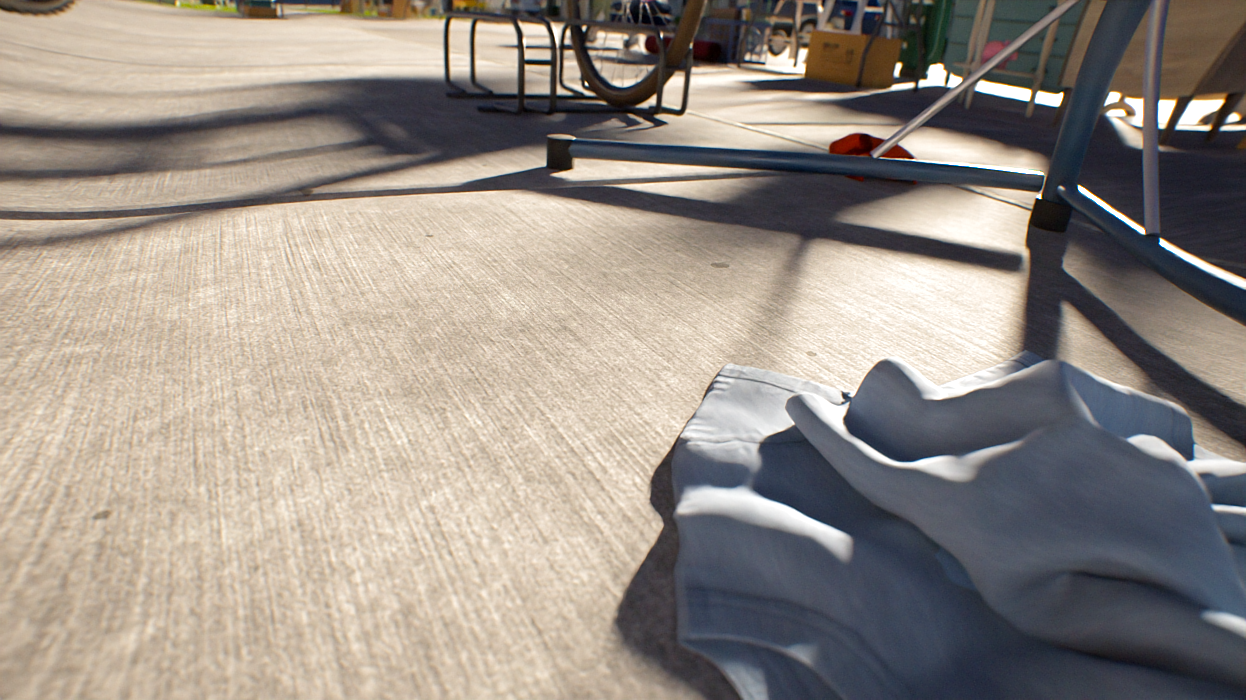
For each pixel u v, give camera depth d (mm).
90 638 229
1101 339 559
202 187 774
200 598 246
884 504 305
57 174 780
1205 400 468
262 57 2616
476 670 232
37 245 565
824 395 421
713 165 961
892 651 237
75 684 216
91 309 461
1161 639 220
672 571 283
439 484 322
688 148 958
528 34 7076
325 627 242
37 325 433
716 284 603
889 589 257
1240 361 539
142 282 510
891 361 381
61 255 549
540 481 330
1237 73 2241
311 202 741
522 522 303
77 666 221
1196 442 412
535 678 232
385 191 819
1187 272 581
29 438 326
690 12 1422
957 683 229
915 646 239
